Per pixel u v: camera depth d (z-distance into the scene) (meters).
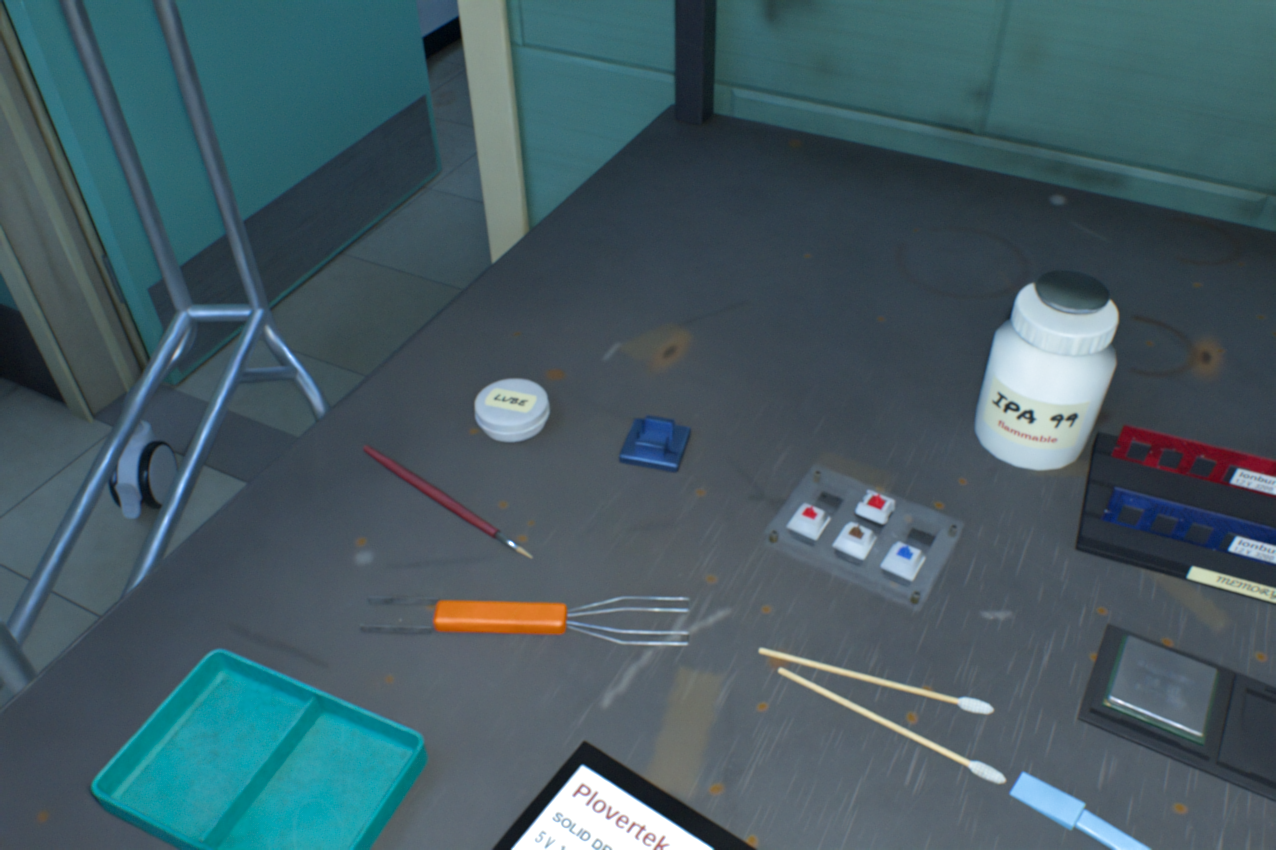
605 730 0.436
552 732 0.436
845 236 0.717
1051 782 0.414
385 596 0.491
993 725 0.434
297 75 1.905
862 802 0.410
